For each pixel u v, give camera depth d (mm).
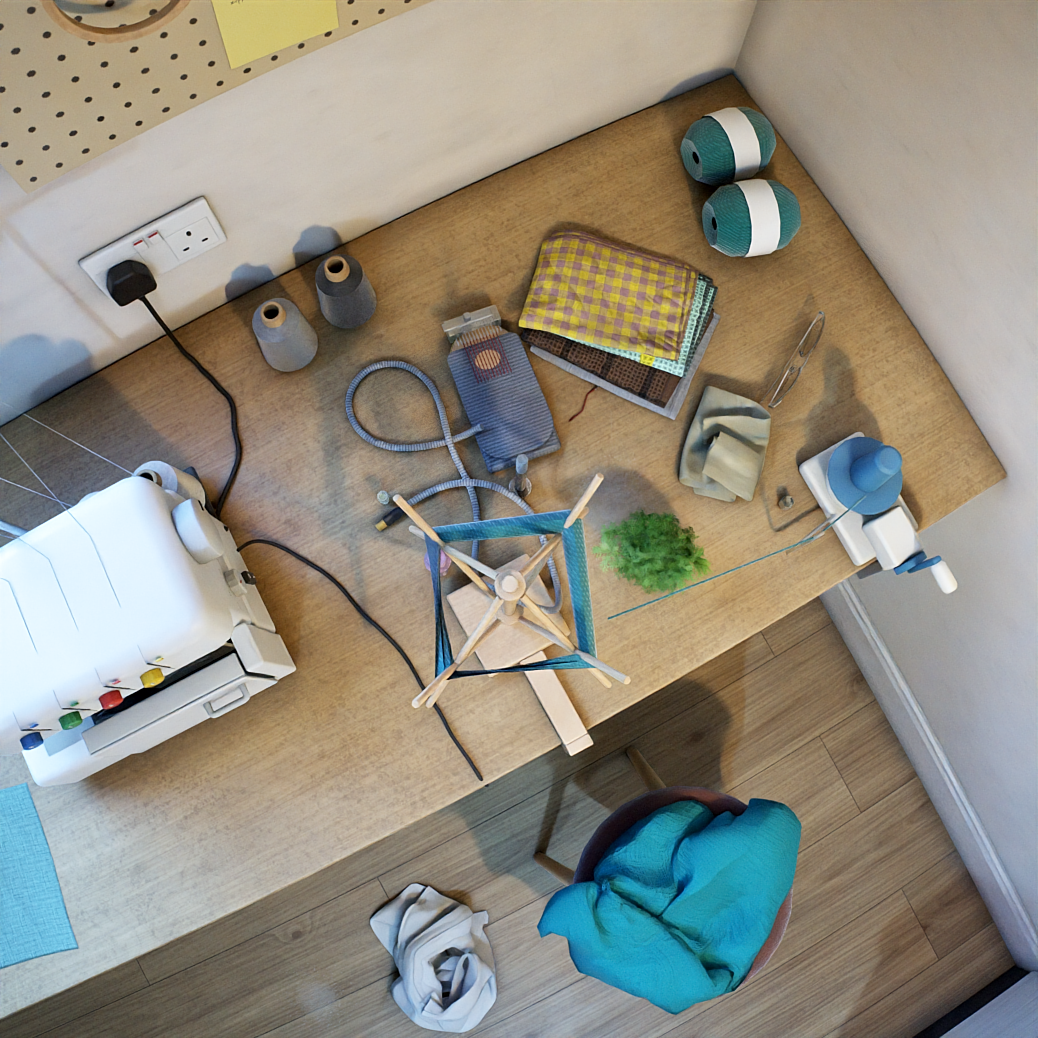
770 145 1045
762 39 1047
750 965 1154
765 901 1151
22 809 933
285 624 983
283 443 1029
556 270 1049
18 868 918
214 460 1024
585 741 937
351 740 956
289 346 983
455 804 1666
